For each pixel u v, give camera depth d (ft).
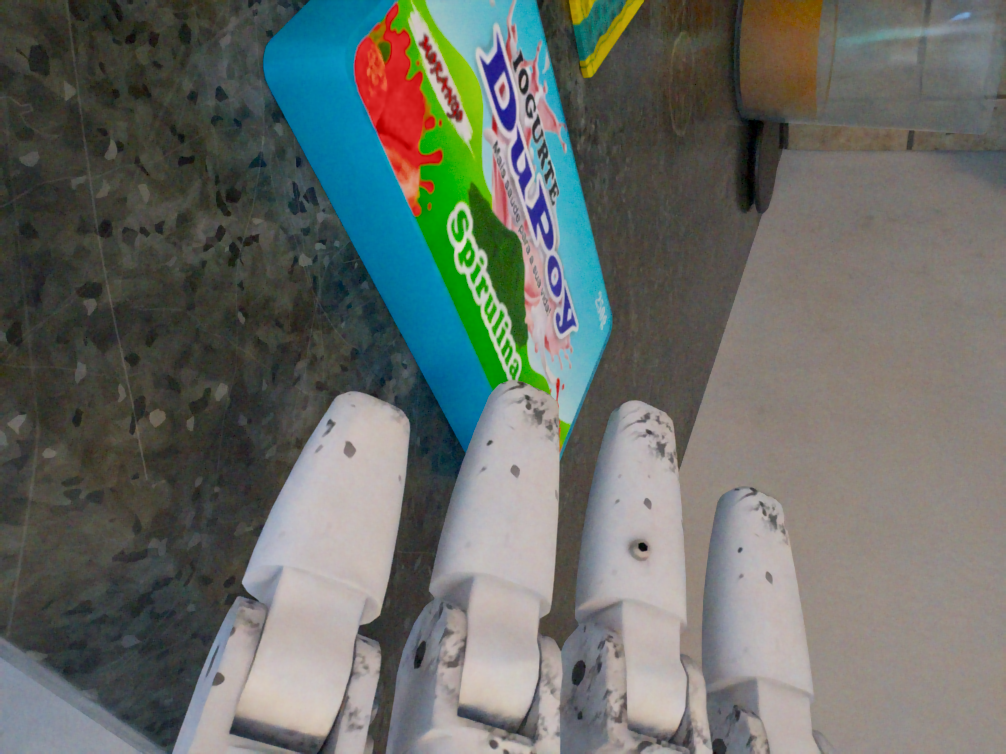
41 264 0.360
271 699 0.222
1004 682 1.193
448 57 0.533
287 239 0.502
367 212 0.528
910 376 1.646
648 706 0.289
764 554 0.357
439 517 0.726
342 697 0.230
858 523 1.436
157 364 0.424
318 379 0.547
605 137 0.994
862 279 1.884
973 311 1.733
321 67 0.447
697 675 0.305
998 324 1.690
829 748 0.315
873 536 1.411
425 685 0.255
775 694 0.320
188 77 0.419
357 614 0.249
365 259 0.570
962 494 1.429
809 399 1.664
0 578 0.392
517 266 0.669
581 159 0.931
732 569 0.354
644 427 0.368
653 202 1.215
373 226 0.537
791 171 2.265
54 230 0.363
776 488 1.529
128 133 0.391
